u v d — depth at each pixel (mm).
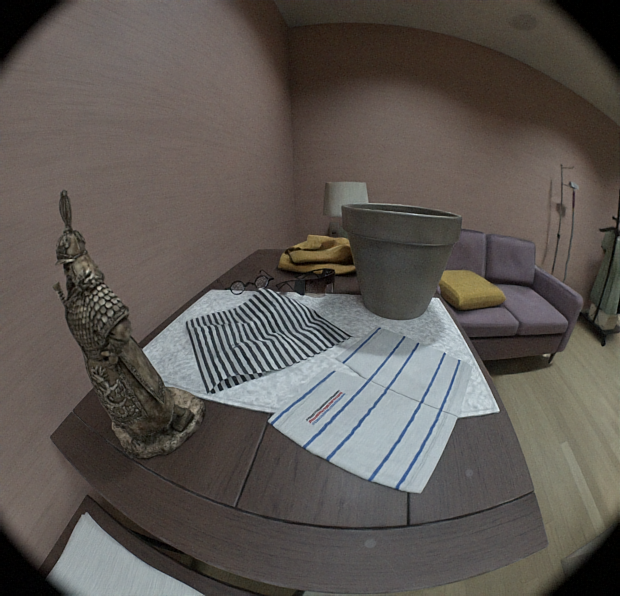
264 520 146
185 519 132
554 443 549
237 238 911
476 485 143
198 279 673
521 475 126
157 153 420
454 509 127
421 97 1226
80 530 97
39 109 91
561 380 895
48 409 175
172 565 121
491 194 1426
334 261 746
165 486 162
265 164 1121
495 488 129
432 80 1120
